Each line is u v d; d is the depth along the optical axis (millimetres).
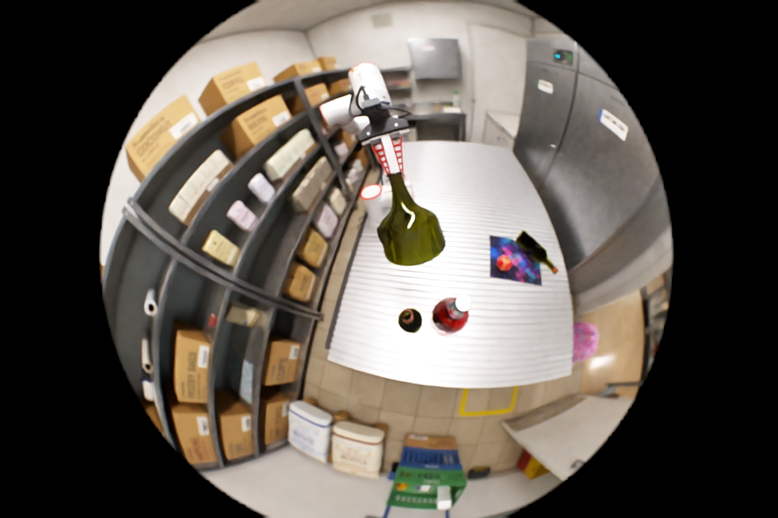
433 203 948
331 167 1636
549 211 812
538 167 851
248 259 1134
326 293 1634
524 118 807
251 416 527
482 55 802
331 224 1698
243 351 794
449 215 885
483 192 909
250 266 1157
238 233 824
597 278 575
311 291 1421
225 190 829
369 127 304
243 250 712
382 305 714
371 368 588
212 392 345
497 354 501
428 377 528
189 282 591
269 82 768
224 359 765
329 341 678
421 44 798
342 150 1681
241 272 1063
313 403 1029
